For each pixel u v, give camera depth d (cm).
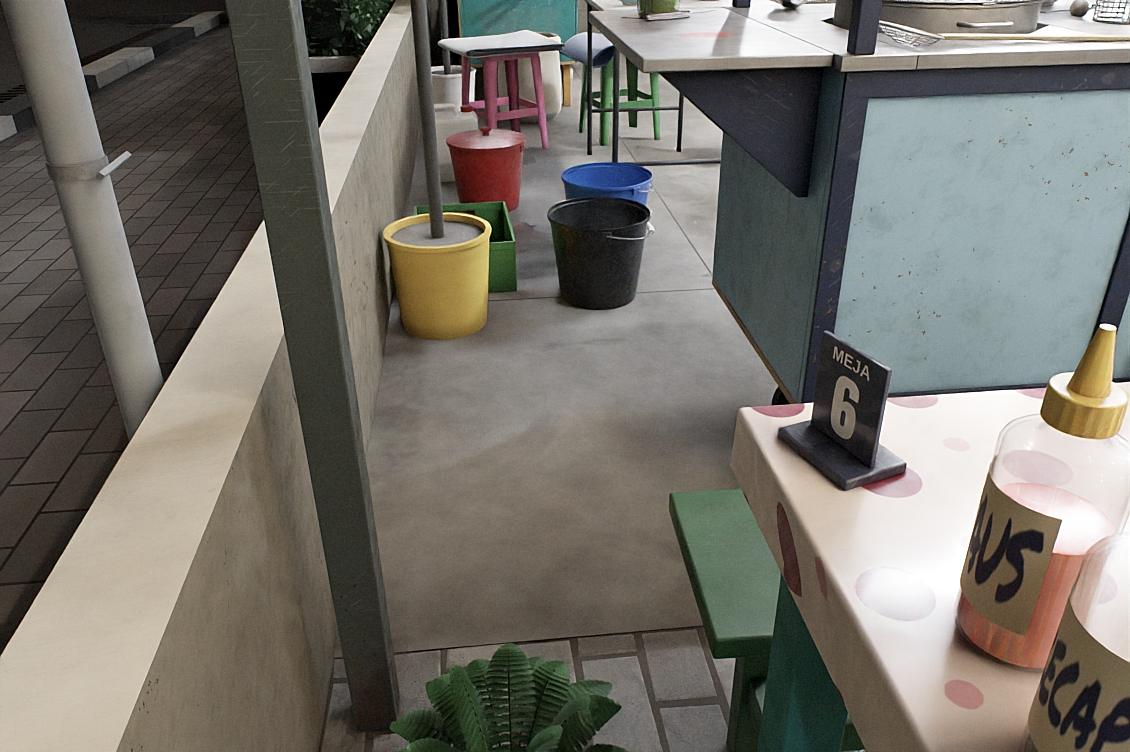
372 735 127.9
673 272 282.2
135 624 71.7
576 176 298.7
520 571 158.2
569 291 257.8
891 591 46.8
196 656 78.0
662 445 193.7
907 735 39.7
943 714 39.8
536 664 112.3
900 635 44.1
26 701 64.9
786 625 66.6
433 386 218.3
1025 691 40.9
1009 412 62.7
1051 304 151.9
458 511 173.8
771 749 72.4
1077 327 154.7
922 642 43.6
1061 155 139.1
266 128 87.0
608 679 136.4
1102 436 36.8
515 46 395.3
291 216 91.4
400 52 356.2
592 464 187.6
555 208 261.4
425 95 220.1
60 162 93.5
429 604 151.1
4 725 63.0
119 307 102.0
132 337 104.1
